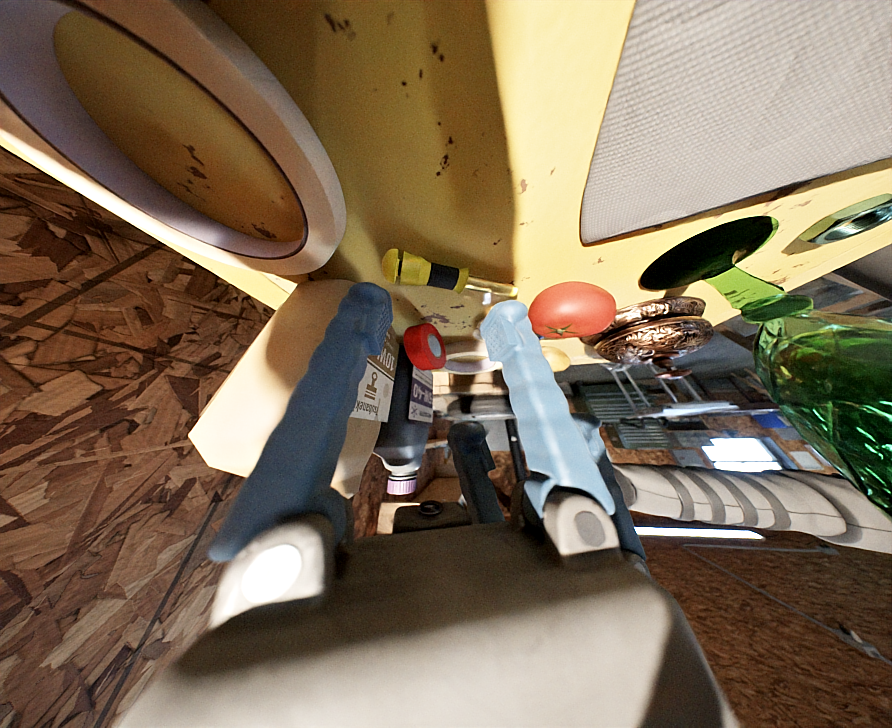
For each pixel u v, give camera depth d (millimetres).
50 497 142
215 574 220
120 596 164
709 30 57
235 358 263
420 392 253
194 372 223
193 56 53
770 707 849
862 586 1488
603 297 131
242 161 87
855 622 1214
